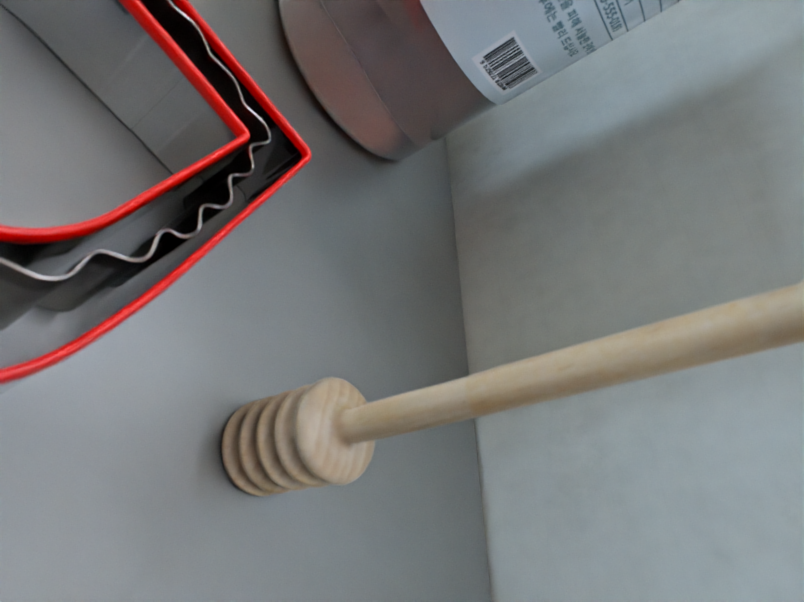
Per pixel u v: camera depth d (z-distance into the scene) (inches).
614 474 6.17
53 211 3.43
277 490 3.83
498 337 7.94
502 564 6.63
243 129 3.82
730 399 5.69
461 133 10.28
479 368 7.96
